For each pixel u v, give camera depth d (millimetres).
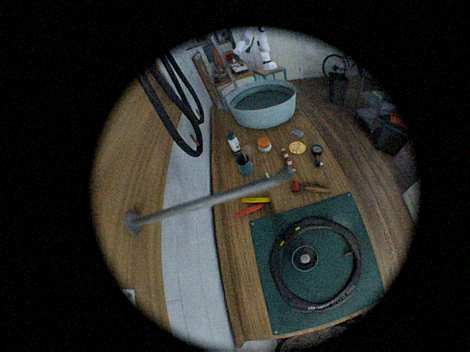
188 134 577
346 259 465
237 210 665
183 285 299
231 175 759
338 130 1849
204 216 549
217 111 1098
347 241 488
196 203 185
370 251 448
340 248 491
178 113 474
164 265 268
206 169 698
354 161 1583
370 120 1635
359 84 2369
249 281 517
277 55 2245
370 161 1528
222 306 423
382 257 1048
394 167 1402
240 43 1175
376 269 409
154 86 326
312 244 526
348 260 461
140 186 248
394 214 1183
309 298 435
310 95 2372
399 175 1340
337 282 436
